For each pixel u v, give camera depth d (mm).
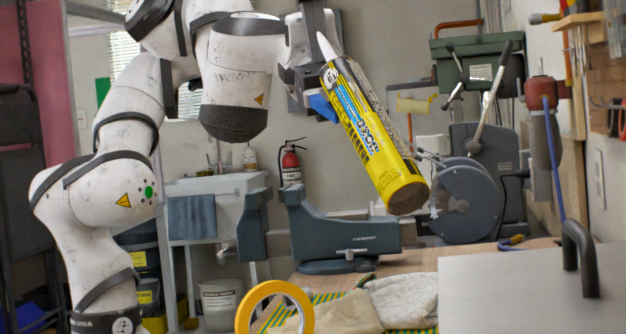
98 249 1661
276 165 6039
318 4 1294
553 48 2494
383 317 1389
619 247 699
